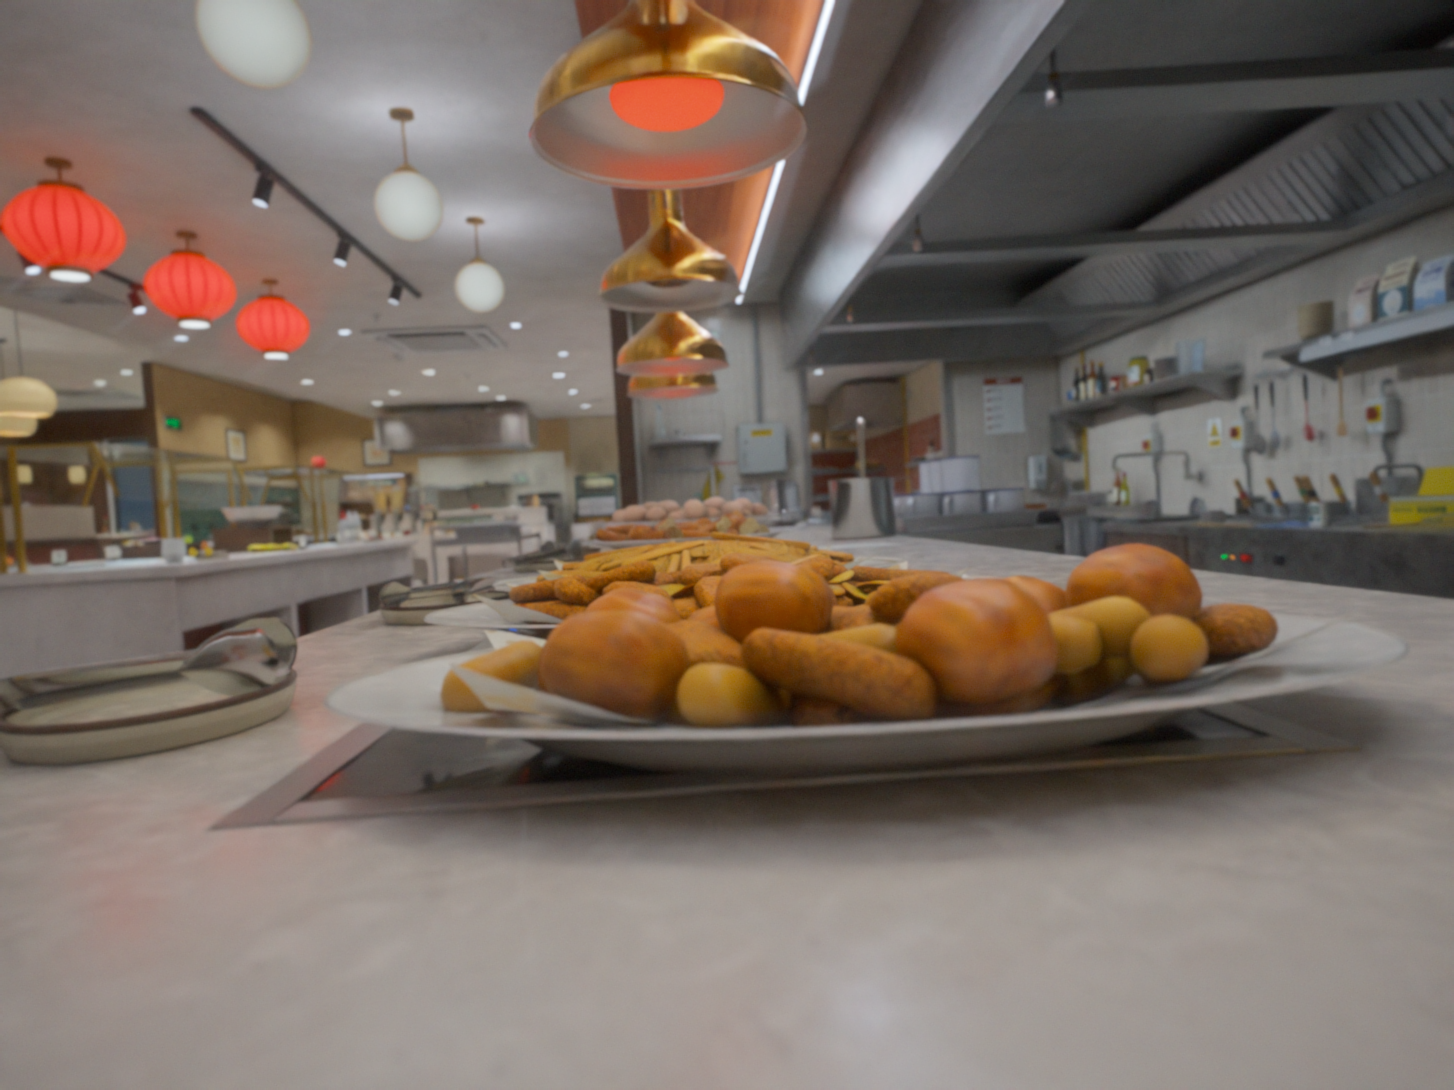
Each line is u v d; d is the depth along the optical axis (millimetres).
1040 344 6888
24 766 424
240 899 254
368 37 2937
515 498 14362
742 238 3892
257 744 437
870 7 2914
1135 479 6049
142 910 252
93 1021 196
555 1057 171
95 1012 200
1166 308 5340
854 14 2949
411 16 2828
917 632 313
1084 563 416
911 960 199
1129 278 5479
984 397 7094
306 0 2724
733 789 326
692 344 2375
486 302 4659
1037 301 6548
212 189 4155
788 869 251
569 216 4742
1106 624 345
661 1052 171
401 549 6076
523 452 14347
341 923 235
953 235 5369
